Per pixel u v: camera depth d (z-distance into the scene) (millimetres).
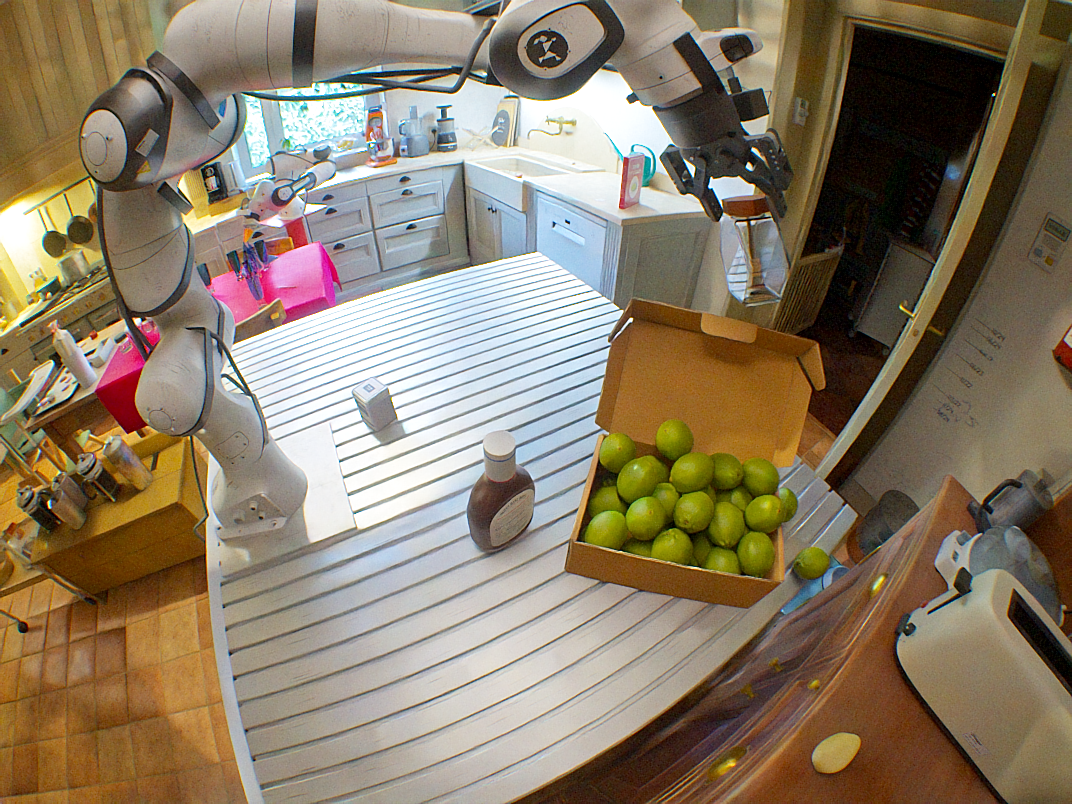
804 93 1187
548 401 880
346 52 243
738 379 594
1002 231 613
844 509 647
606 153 2169
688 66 238
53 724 569
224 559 565
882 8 694
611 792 578
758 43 216
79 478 970
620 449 587
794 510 605
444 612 548
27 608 863
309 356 1011
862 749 266
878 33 1615
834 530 616
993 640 201
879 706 299
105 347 1144
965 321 844
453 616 544
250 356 1023
